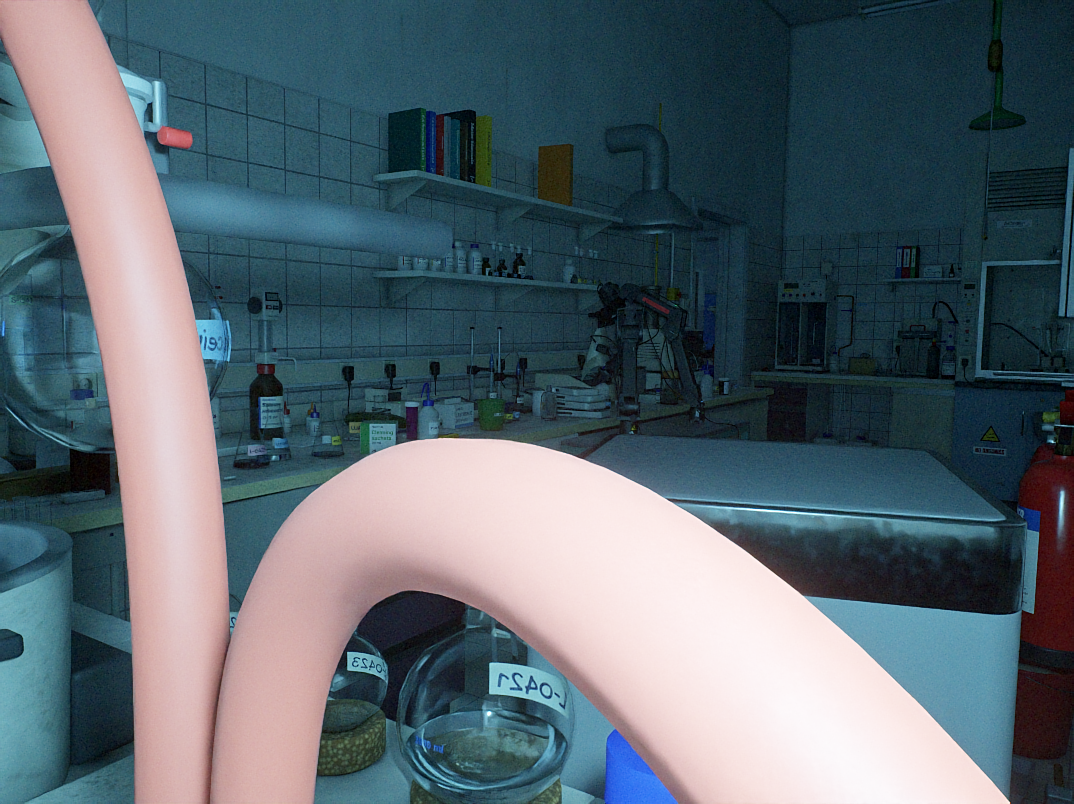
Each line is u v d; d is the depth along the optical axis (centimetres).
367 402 301.9
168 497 15.4
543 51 405.5
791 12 678.4
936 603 115.3
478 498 7.9
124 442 15.5
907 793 5.1
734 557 6.6
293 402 290.0
